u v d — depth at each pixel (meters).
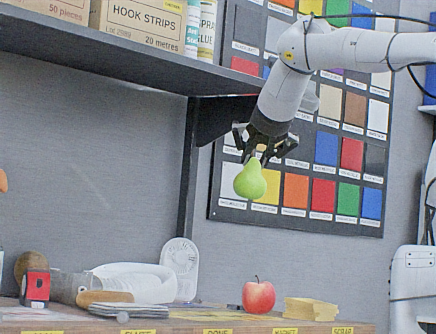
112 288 2.010
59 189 2.157
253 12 2.629
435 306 1.279
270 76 1.815
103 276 2.060
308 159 2.830
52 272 1.902
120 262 2.205
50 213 2.140
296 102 1.832
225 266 2.581
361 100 3.028
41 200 2.121
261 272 2.695
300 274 2.830
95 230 2.238
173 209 2.430
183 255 2.306
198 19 2.163
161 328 1.579
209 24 2.257
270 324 1.801
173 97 2.424
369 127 3.064
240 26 2.588
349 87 2.983
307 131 2.825
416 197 3.318
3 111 2.042
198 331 1.646
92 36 1.818
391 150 3.193
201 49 2.247
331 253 2.946
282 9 2.727
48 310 1.694
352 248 3.030
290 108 1.835
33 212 2.105
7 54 2.048
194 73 2.090
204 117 2.404
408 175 3.276
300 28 1.721
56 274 1.894
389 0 3.147
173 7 2.030
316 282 2.890
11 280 2.064
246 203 2.622
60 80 2.155
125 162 2.305
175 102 2.429
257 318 1.925
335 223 2.938
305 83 1.800
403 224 3.257
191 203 2.403
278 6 2.714
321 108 2.870
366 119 3.056
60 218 2.161
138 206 2.339
